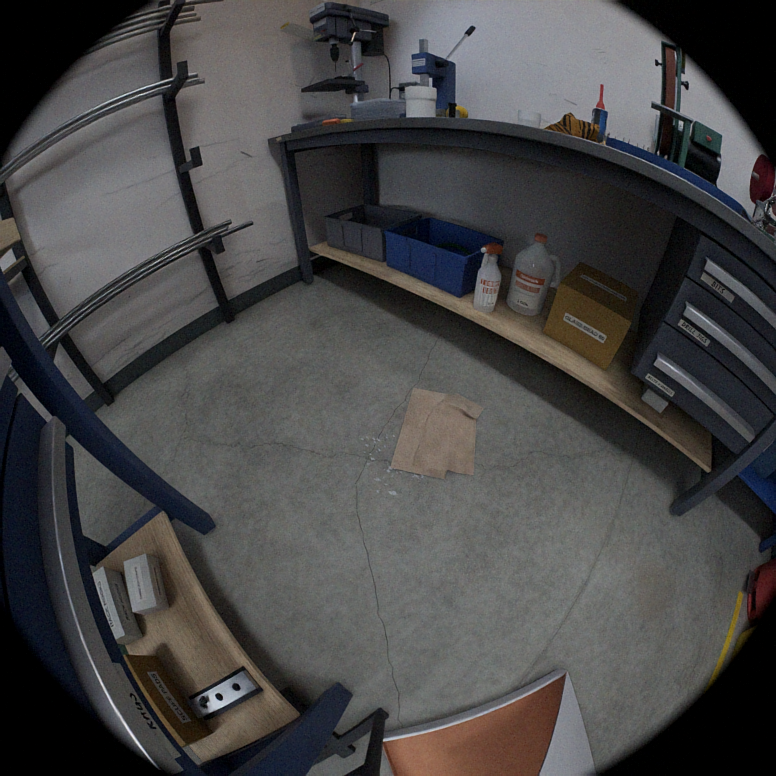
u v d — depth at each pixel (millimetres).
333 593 618
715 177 252
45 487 146
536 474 817
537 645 476
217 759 152
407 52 850
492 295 948
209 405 1047
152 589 367
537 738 272
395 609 588
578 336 821
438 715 379
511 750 263
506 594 588
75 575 113
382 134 732
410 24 705
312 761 133
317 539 718
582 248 997
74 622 76
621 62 347
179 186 892
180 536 690
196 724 194
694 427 606
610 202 787
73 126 308
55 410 268
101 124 443
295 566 664
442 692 425
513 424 950
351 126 726
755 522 438
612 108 524
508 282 1166
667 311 466
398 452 896
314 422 987
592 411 963
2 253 122
